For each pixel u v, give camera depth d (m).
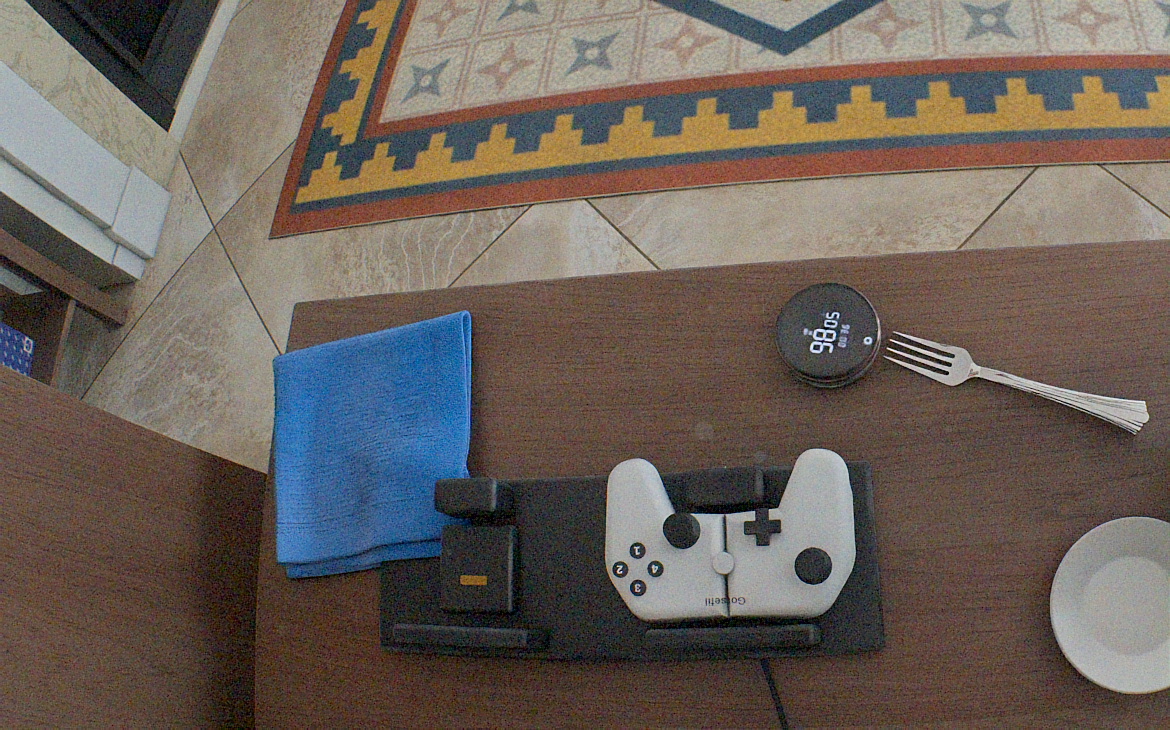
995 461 0.534
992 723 0.474
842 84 1.408
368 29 1.493
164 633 0.436
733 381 0.553
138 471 0.439
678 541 0.452
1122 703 0.477
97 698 0.351
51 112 0.981
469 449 0.532
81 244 1.112
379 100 1.419
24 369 1.022
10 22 0.851
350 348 0.540
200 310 1.259
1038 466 0.533
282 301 1.266
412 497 0.496
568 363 0.556
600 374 0.554
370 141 1.383
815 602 0.454
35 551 0.324
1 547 0.295
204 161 1.389
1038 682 0.483
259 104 1.439
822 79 1.413
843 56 1.431
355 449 0.515
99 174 1.132
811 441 0.538
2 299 1.069
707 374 0.554
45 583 0.328
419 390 0.535
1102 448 0.537
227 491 0.541
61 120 1.011
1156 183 1.346
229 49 1.509
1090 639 0.483
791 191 1.337
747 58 1.431
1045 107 1.393
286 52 1.491
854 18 1.464
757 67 1.424
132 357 1.221
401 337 0.545
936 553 0.512
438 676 0.474
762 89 1.406
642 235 1.308
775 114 1.386
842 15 1.467
